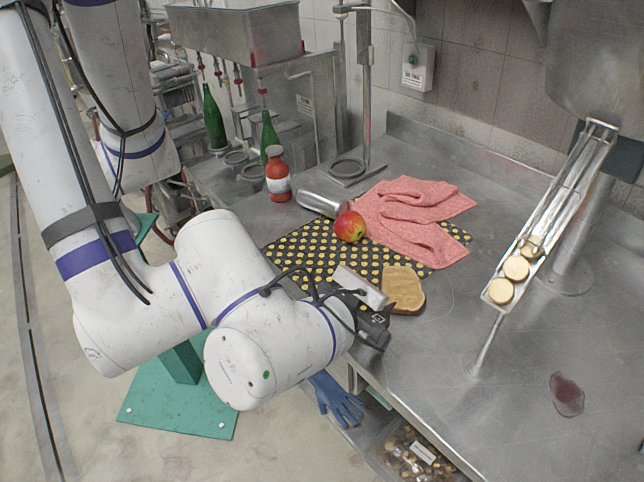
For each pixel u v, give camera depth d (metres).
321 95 1.323
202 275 0.439
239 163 1.601
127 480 1.199
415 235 0.856
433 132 1.139
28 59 0.366
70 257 0.379
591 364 0.588
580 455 0.475
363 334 0.548
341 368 0.749
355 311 0.569
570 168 0.429
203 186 1.631
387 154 1.198
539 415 0.534
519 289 0.444
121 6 0.535
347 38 1.277
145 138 0.833
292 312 0.449
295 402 1.438
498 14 0.828
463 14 0.901
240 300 0.433
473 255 0.822
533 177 0.933
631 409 0.513
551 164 0.906
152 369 1.560
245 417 1.396
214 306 0.440
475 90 0.987
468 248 0.841
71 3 0.493
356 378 0.743
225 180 1.686
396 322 0.700
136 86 0.697
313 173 1.133
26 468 1.201
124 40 0.591
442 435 0.530
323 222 0.940
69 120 0.396
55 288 1.990
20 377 1.529
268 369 0.379
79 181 0.377
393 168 1.128
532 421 0.528
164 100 1.921
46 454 1.253
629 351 0.595
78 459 1.249
